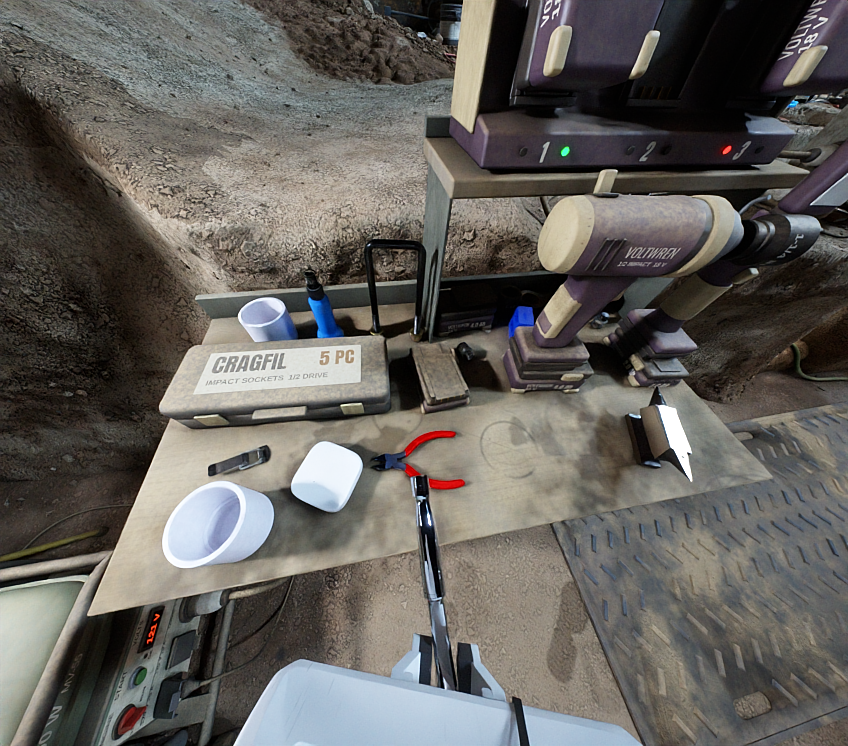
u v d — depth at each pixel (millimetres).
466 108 254
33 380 914
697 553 1008
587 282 266
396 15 3196
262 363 360
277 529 298
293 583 917
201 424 351
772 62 225
